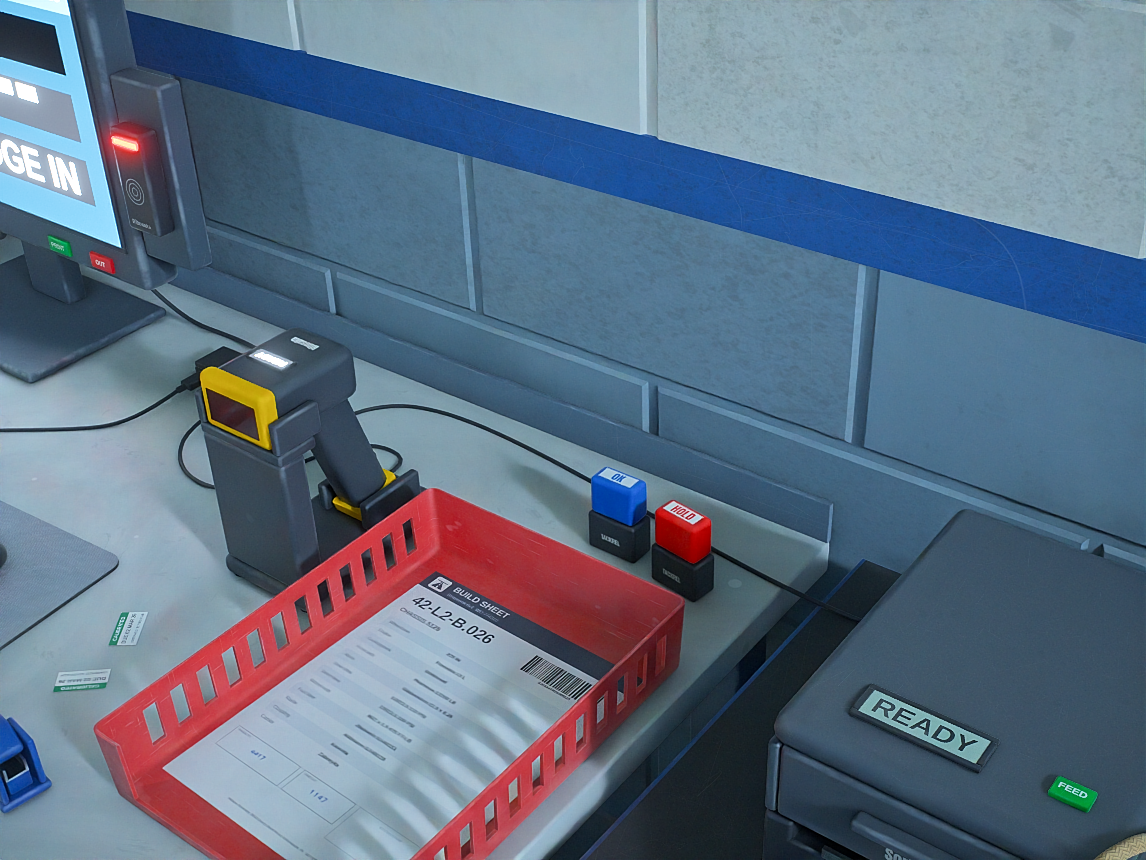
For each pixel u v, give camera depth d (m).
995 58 0.955
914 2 0.972
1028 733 0.787
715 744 1.024
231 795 0.992
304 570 1.138
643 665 1.042
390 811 0.976
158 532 1.259
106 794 1.003
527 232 1.301
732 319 1.199
